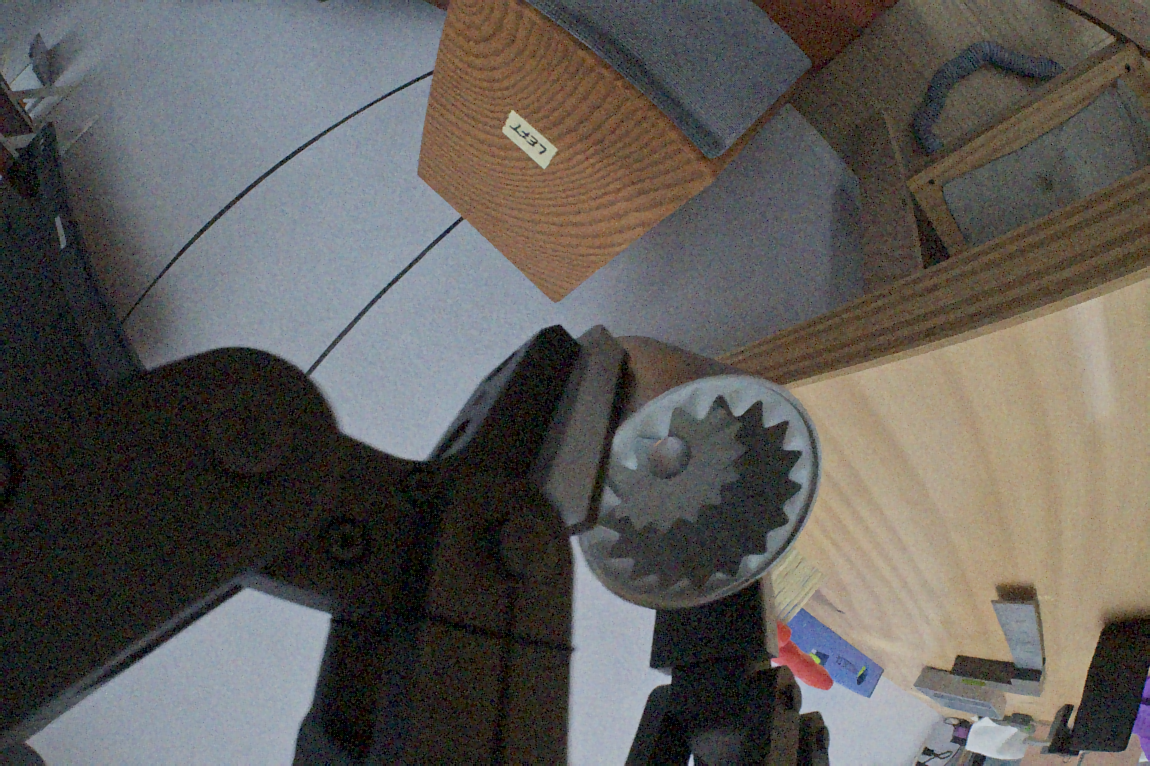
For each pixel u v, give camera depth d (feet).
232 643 0.637
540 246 0.732
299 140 0.980
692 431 0.230
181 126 0.800
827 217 1.894
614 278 1.264
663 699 0.169
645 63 0.358
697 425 0.229
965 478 0.284
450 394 1.013
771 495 0.193
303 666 0.702
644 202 0.503
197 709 0.507
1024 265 0.167
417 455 0.951
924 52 1.186
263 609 0.705
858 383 0.318
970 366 0.215
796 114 2.077
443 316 1.049
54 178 0.360
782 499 0.184
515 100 0.472
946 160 1.089
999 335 0.179
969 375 0.220
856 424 0.357
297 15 1.044
